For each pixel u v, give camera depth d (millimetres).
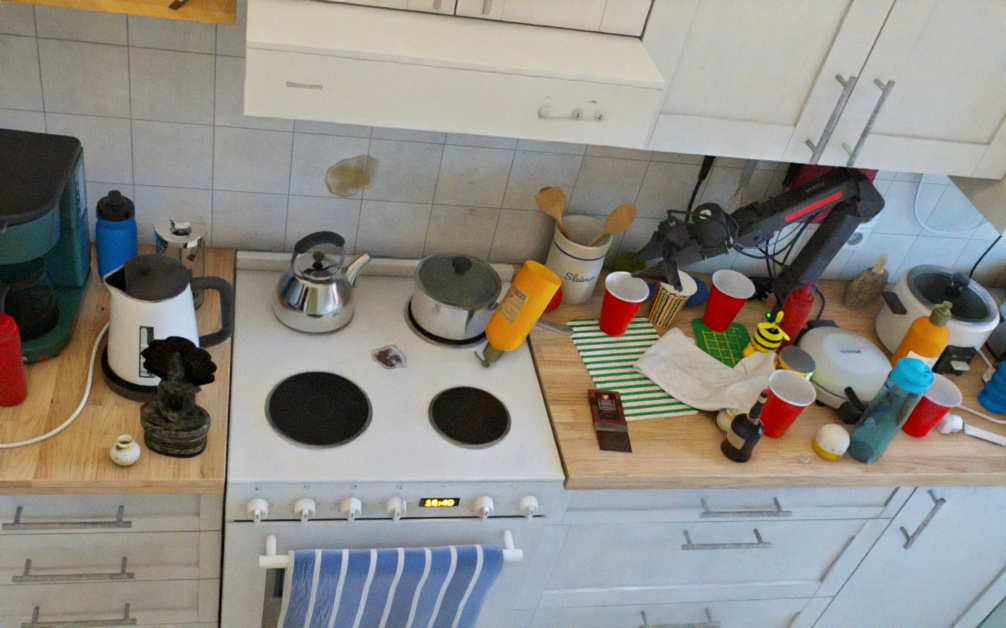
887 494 2063
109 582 1814
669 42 1543
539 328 2068
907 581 2331
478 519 1814
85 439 1625
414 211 2083
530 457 1797
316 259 1892
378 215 2074
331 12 1391
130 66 1766
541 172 2070
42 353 1714
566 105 1428
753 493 1979
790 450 1934
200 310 1911
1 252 1559
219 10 1523
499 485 1762
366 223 2083
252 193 1987
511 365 1976
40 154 1653
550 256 2123
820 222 2200
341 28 1359
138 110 1826
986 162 1819
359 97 1364
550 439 1842
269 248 2085
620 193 2141
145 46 1746
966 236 2406
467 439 1790
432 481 1719
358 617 1832
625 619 2216
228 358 1828
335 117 1379
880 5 1561
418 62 1344
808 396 1915
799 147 1724
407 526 1788
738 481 1865
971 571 2350
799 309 2042
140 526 1721
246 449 1684
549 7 1471
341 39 1334
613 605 2169
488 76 1375
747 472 1865
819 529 2096
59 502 1657
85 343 1787
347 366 1884
